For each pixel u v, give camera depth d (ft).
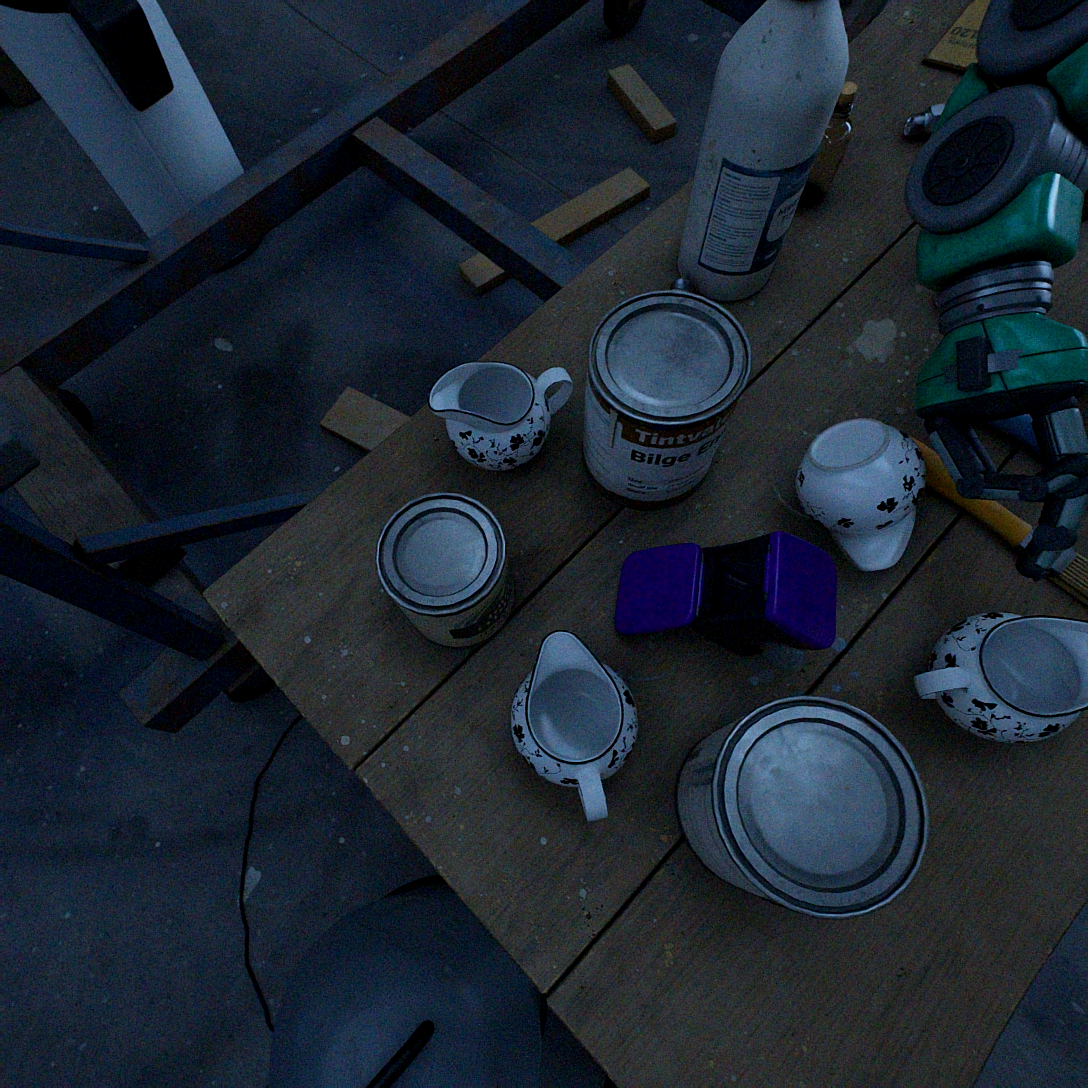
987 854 1.444
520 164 6.028
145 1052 3.724
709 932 1.422
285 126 6.393
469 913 2.870
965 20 2.338
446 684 1.648
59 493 3.677
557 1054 3.598
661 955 1.412
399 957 2.568
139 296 4.713
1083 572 1.614
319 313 5.534
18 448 1.904
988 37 1.338
